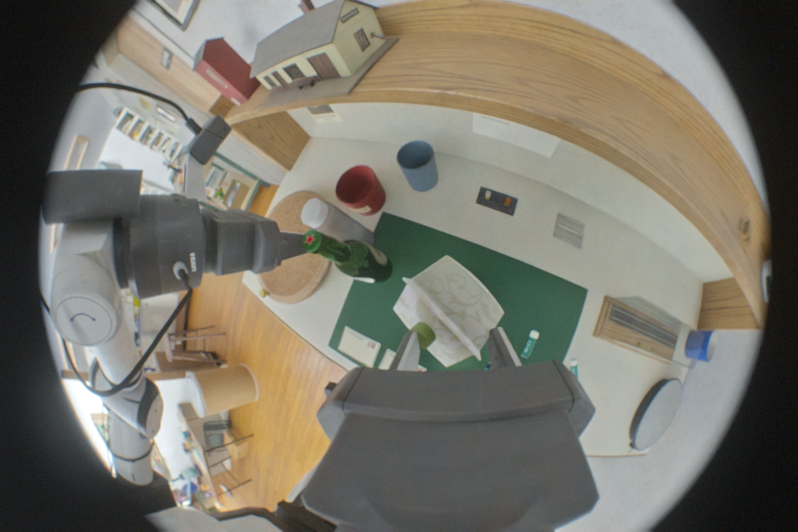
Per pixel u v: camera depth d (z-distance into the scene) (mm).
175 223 91
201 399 843
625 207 254
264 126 414
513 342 322
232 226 142
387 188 453
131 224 54
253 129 389
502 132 294
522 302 332
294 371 1372
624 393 214
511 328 329
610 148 93
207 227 130
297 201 478
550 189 356
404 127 396
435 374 74
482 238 378
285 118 459
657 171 73
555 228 338
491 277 357
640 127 80
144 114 567
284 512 146
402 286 397
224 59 171
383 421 56
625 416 193
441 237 396
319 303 442
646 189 181
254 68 164
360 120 419
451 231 396
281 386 1380
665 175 69
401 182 447
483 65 131
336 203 484
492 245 370
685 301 183
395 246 417
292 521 132
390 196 447
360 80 163
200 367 1347
